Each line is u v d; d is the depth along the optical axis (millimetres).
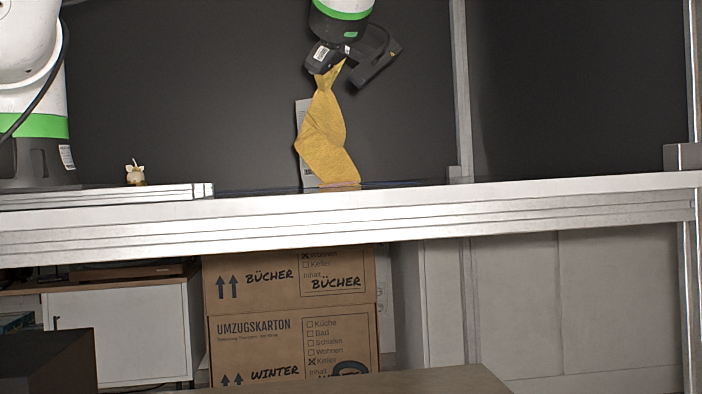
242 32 1896
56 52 736
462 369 1886
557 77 1307
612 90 1091
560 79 1293
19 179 752
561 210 795
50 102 793
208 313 2262
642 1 985
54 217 711
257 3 1899
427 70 1958
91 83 1853
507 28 1577
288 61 1913
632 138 1037
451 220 780
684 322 842
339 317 2313
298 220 750
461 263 1955
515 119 1560
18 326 2337
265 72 1906
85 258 725
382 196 750
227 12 1891
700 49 797
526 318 2126
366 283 2322
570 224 786
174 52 1877
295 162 1921
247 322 2277
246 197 735
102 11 1853
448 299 2096
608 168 1121
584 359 2151
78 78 1849
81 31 1847
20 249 727
